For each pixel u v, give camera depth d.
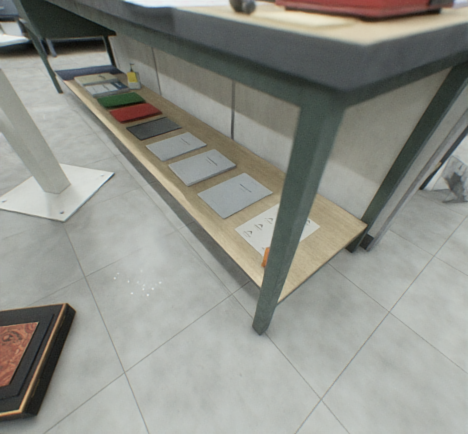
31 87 2.612
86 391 0.744
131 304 0.941
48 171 1.286
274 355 0.827
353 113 0.936
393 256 1.146
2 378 0.689
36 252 1.102
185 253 1.122
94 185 1.439
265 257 0.800
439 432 0.707
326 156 0.363
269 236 0.947
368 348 0.853
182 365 0.798
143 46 2.057
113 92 2.006
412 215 1.356
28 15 1.814
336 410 0.728
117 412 0.711
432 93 0.735
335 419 0.714
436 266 1.113
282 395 0.749
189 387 0.756
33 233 1.180
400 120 0.825
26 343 0.751
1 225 1.211
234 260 0.863
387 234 1.246
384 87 0.371
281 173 1.259
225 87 1.459
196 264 1.081
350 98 0.326
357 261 1.119
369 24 0.301
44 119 2.080
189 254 1.119
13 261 1.065
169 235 1.197
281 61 0.283
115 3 0.552
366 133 0.930
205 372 0.786
